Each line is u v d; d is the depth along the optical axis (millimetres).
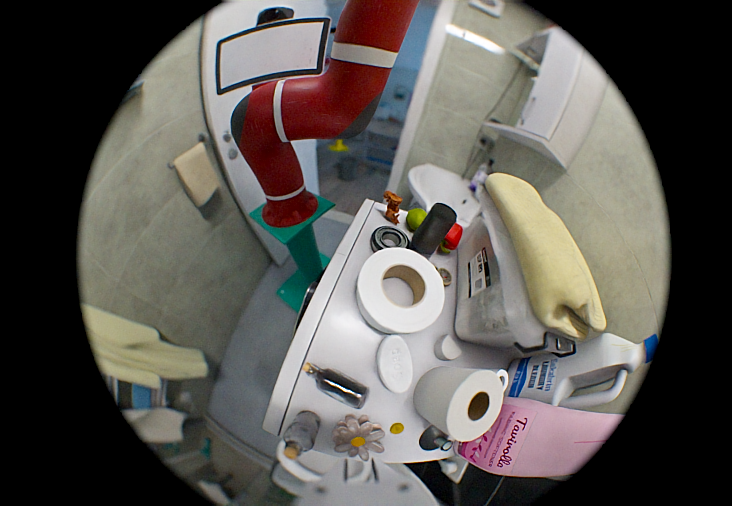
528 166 351
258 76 102
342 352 205
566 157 144
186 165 214
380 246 306
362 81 130
